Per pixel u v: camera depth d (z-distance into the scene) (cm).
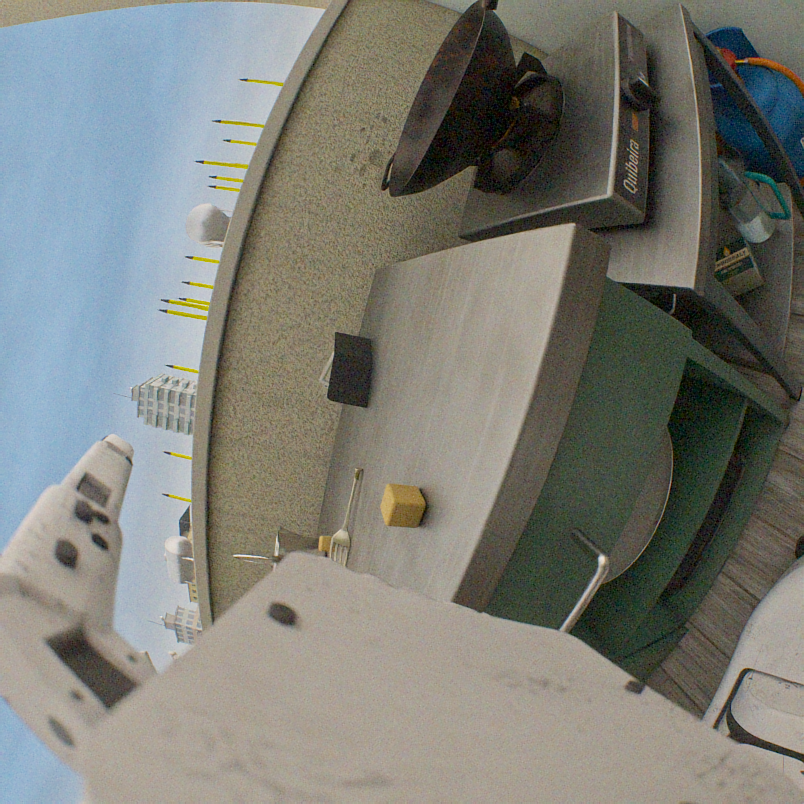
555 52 33.8
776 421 40.7
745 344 31.9
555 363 17.0
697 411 40.7
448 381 26.8
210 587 80.0
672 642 44.6
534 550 22.9
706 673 42.3
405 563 27.4
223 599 81.9
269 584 5.3
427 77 47.6
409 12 54.3
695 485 38.4
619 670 5.3
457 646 5.5
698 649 48.2
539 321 17.4
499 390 20.0
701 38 18.0
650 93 22.0
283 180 62.0
